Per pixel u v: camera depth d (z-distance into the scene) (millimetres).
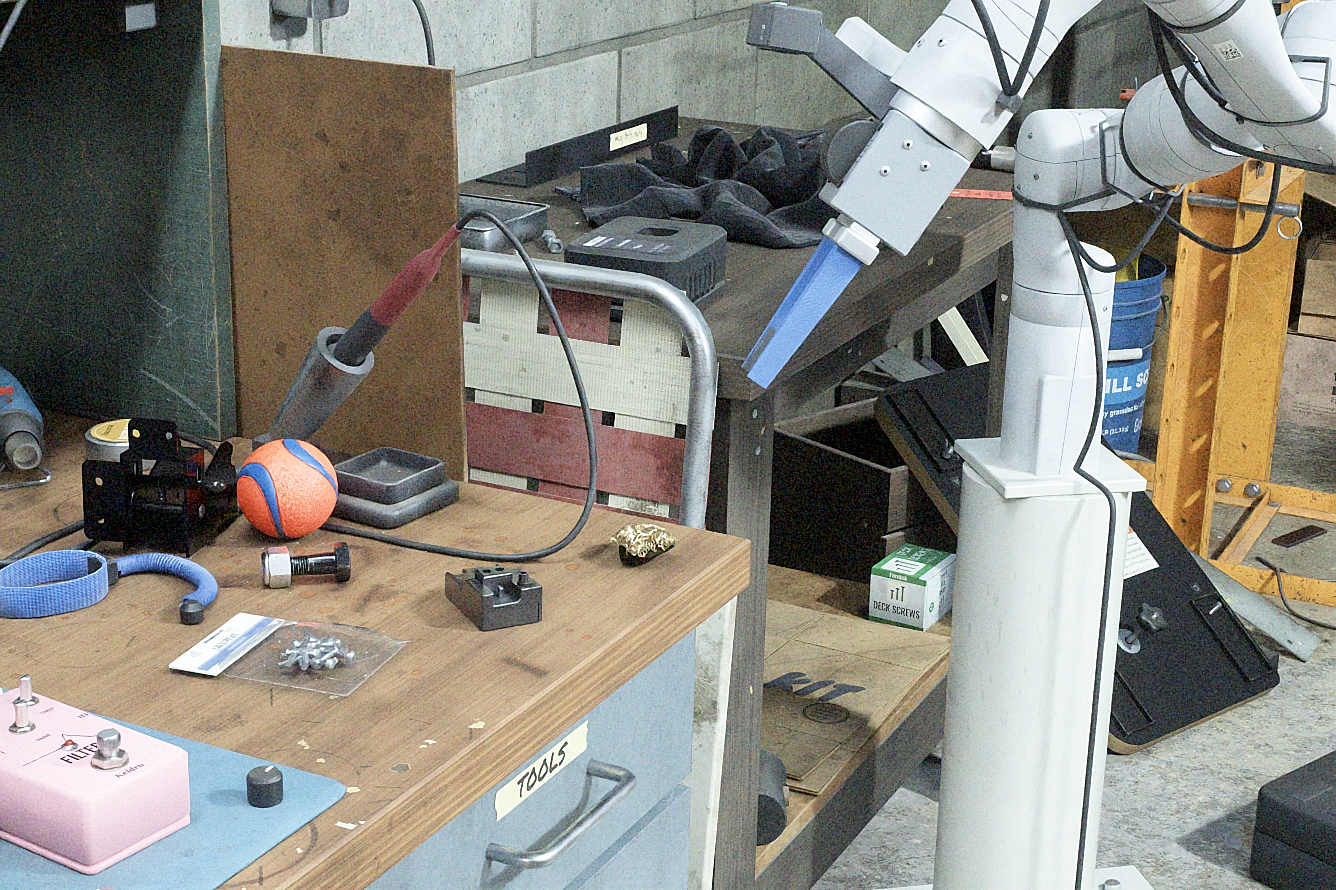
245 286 1576
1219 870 2555
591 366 1753
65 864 1000
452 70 1439
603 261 1770
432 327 1512
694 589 1362
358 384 1468
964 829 2111
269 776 1059
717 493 1773
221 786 1079
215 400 1583
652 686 1407
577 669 1231
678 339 1715
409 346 1526
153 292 1582
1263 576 3374
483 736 1145
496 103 2352
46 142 1589
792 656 2492
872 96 1329
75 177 1585
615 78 2589
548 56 2447
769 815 2090
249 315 1583
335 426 1580
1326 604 3341
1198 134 1681
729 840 1898
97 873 996
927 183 1323
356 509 1435
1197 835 2635
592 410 1760
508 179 2308
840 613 2657
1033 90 4114
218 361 1573
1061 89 4283
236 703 1175
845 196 1321
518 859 1227
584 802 1343
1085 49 4390
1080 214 4108
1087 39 4391
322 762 1111
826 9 3139
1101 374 1874
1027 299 1967
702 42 2787
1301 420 4221
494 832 1241
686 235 1827
